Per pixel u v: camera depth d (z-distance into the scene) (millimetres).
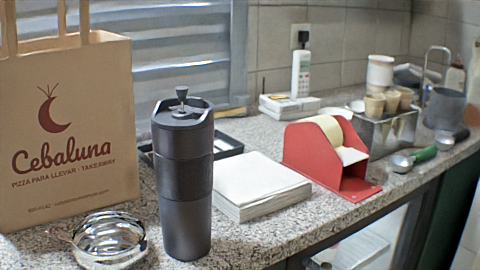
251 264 579
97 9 856
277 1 1203
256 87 1269
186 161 496
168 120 501
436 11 1533
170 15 952
